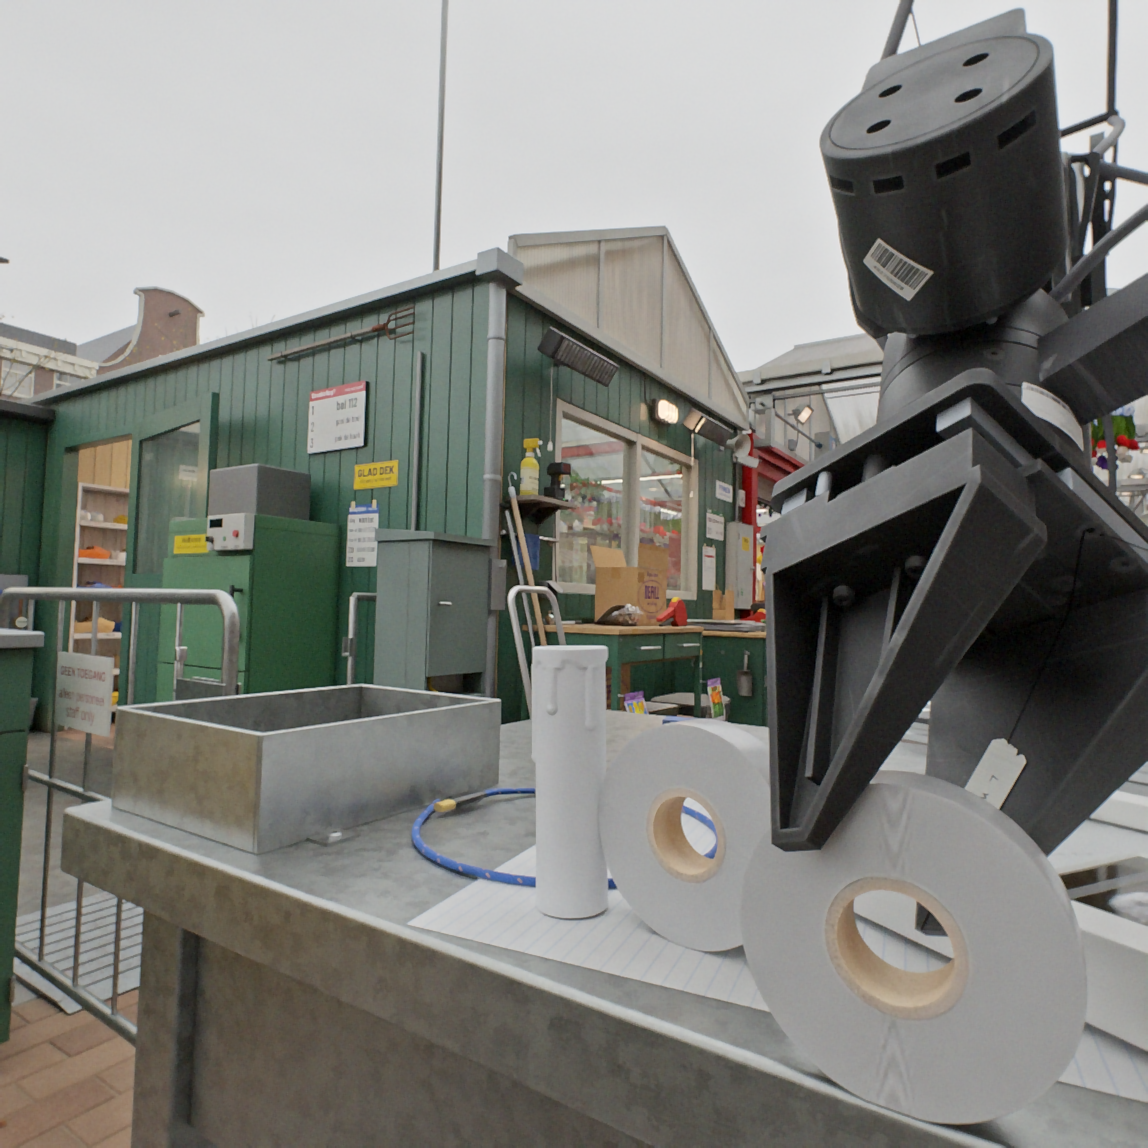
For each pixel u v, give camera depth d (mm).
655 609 3523
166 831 371
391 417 3524
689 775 259
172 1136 389
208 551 3480
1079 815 192
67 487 5394
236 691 1300
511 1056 236
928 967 246
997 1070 164
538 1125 276
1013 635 225
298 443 3899
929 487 176
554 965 242
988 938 166
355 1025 331
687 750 260
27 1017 1716
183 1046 394
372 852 347
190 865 338
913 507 176
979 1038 166
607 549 3633
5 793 1484
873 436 205
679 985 230
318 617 3561
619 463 9387
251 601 3276
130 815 397
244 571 3279
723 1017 213
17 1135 1341
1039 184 201
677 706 3496
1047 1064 159
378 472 3546
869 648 195
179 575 3565
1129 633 196
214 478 3664
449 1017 250
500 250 3067
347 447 3656
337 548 3658
